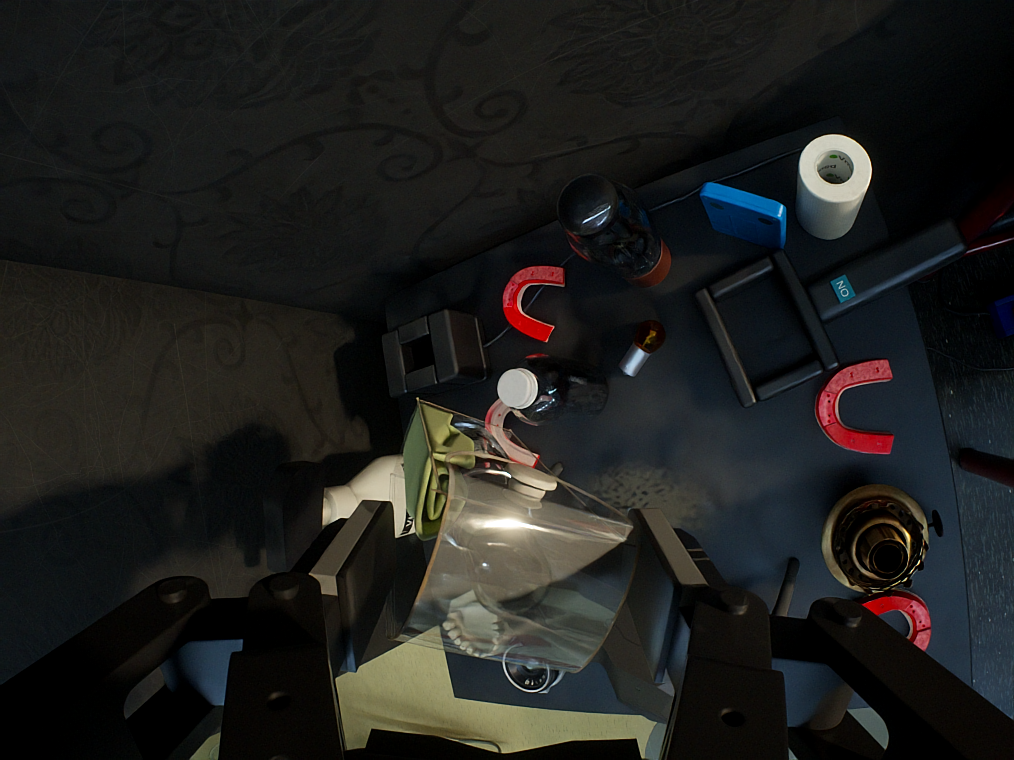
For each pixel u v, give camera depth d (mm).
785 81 276
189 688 64
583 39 232
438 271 526
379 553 103
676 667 75
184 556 365
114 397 344
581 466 395
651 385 366
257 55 199
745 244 329
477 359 426
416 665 1224
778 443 314
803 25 223
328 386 554
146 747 55
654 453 363
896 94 286
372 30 203
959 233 231
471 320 433
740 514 326
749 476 324
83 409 320
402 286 548
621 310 381
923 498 257
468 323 428
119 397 348
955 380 627
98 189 252
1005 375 579
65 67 162
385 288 543
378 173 327
